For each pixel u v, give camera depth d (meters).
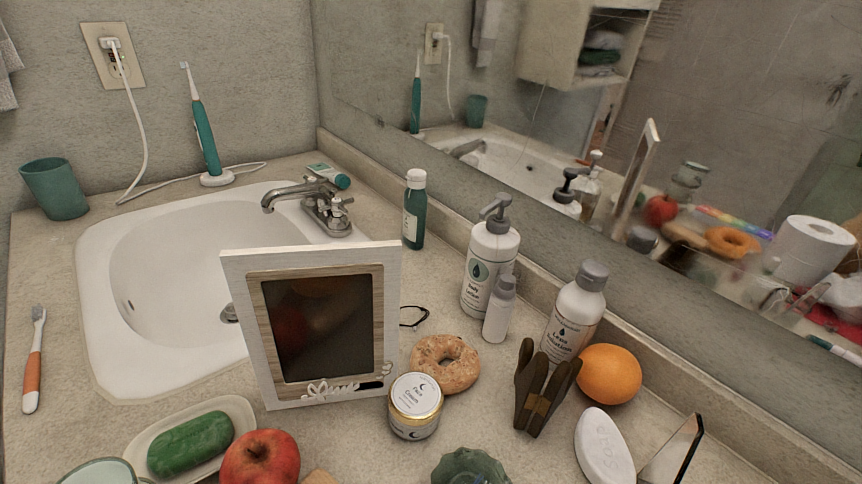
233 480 0.321
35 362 0.455
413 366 0.484
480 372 0.509
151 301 0.716
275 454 0.338
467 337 0.557
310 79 0.974
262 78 0.900
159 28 0.736
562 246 0.558
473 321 0.585
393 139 0.802
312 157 1.036
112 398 0.435
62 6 0.638
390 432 0.432
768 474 0.419
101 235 0.669
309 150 1.070
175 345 0.658
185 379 0.457
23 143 0.689
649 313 0.486
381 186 0.868
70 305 0.546
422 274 0.667
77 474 0.262
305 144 1.054
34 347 0.475
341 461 0.402
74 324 0.519
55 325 0.515
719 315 0.423
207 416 0.402
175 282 0.777
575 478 0.406
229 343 0.504
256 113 0.930
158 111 0.799
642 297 0.487
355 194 0.884
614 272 0.506
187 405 0.438
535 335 0.571
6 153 0.680
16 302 0.541
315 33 0.909
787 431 0.398
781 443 0.399
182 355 0.482
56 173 0.669
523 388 0.425
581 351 0.492
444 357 0.515
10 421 0.405
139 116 0.718
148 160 0.831
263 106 0.932
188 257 0.806
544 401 0.397
